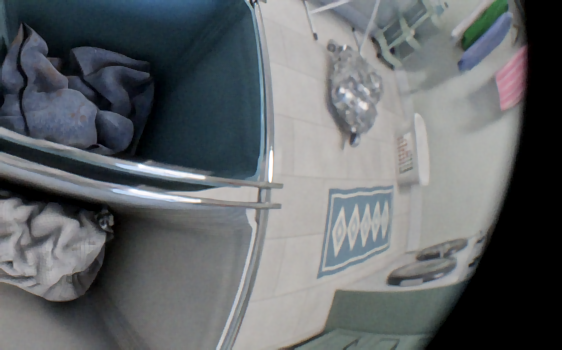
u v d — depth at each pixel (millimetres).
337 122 985
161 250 306
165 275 260
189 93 422
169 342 163
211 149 292
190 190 260
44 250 317
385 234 531
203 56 398
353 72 894
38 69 461
